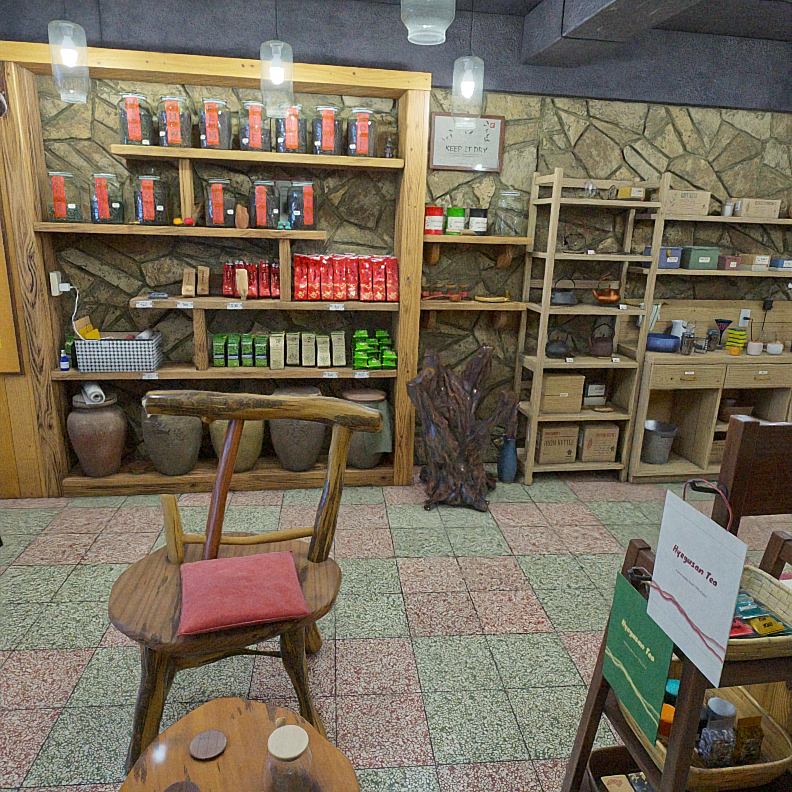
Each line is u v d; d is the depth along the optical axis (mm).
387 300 3540
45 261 3304
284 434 3594
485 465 4220
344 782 1291
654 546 3202
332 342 3699
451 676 2226
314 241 3660
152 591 1876
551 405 3859
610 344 3885
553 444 3928
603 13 2661
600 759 1526
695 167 3921
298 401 2040
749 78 3767
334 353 3655
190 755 1343
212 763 1325
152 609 1790
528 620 2560
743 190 4007
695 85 3725
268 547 2152
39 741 1893
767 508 951
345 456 2051
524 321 3958
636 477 3992
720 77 3737
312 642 2282
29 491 3494
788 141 3977
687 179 3935
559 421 4019
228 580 1820
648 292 3690
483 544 3164
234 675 2195
